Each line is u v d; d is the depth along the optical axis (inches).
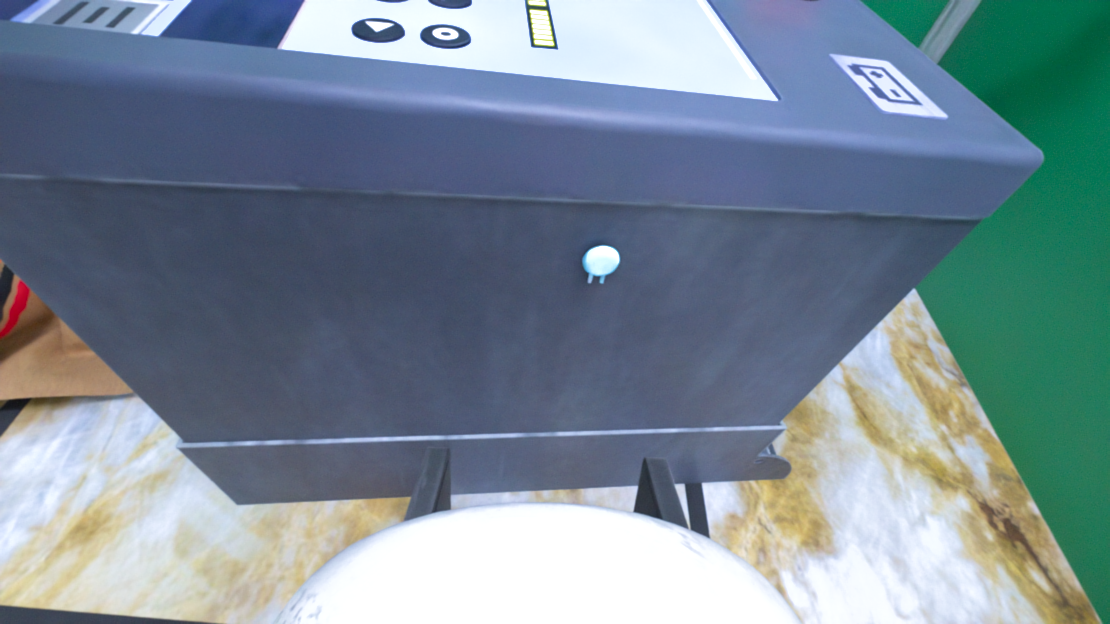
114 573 11.94
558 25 7.33
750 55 7.40
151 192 5.89
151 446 13.89
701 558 2.40
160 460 13.68
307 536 12.97
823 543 14.57
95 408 14.35
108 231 6.26
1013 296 17.78
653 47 7.27
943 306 20.69
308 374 9.06
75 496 12.87
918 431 17.49
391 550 2.35
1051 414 16.07
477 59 6.34
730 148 6.10
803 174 6.51
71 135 5.22
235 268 6.93
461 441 11.53
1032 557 15.11
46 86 4.83
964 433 17.69
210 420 9.97
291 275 7.13
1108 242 15.05
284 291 7.37
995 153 6.62
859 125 6.44
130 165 5.54
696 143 6.00
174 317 7.58
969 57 20.87
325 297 7.55
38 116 5.04
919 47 22.69
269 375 8.97
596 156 6.01
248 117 5.25
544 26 7.20
